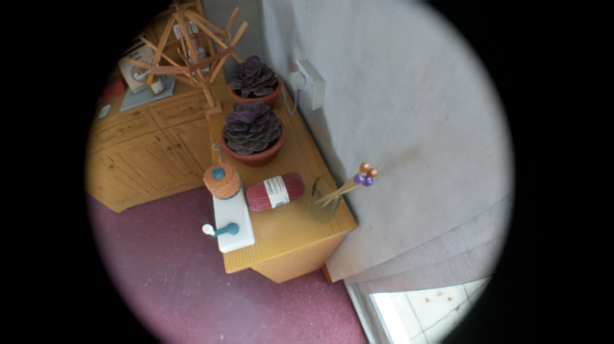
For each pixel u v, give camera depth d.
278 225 0.492
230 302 1.124
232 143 0.506
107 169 1.064
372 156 0.379
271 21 0.822
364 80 0.333
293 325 1.063
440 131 0.217
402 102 0.264
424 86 0.220
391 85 0.274
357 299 1.112
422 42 0.199
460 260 0.388
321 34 0.427
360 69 0.333
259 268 0.559
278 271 0.736
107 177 1.107
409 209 0.312
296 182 0.479
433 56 0.193
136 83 0.867
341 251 0.766
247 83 0.617
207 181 0.447
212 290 1.159
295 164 0.600
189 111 0.958
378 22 0.253
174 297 1.119
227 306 1.111
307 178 0.572
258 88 0.663
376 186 0.394
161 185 1.368
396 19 0.221
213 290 1.159
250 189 0.472
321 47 0.449
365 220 0.485
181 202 1.501
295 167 0.594
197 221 1.416
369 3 0.253
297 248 0.461
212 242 1.332
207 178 0.452
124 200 1.341
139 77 0.861
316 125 0.647
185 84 0.938
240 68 0.634
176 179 1.376
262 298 1.144
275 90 0.671
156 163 1.189
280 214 0.508
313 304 1.128
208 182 0.446
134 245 1.292
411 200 0.302
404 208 0.324
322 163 0.603
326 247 0.639
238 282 1.192
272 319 1.079
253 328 1.048
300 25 0.526
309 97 0.538
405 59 0.233
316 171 0.586
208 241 1.334
